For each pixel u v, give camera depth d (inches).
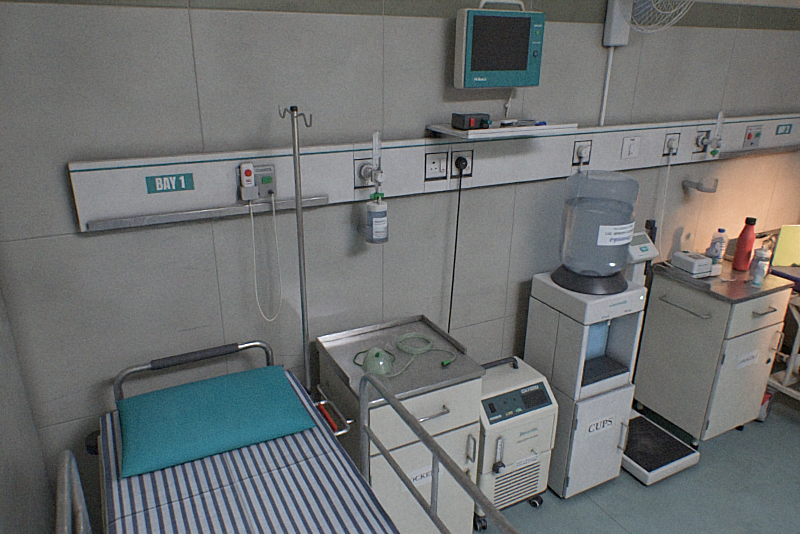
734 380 105.33
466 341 98.26
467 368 75.31
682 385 109.24
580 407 90.50
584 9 87.53
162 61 63.72
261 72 68.90
